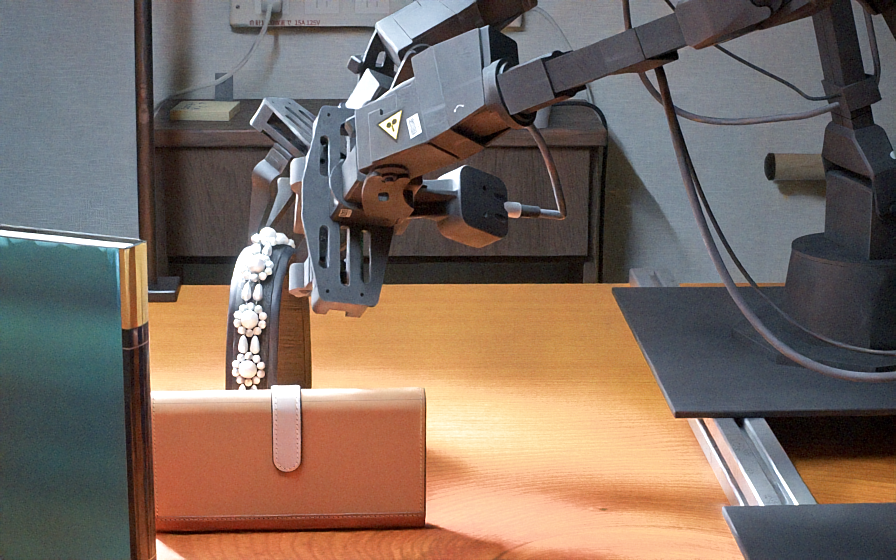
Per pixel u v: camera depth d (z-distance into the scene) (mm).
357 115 1356
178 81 2714
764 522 1324
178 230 2534
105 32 2695
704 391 1603
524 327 1957
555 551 1400
